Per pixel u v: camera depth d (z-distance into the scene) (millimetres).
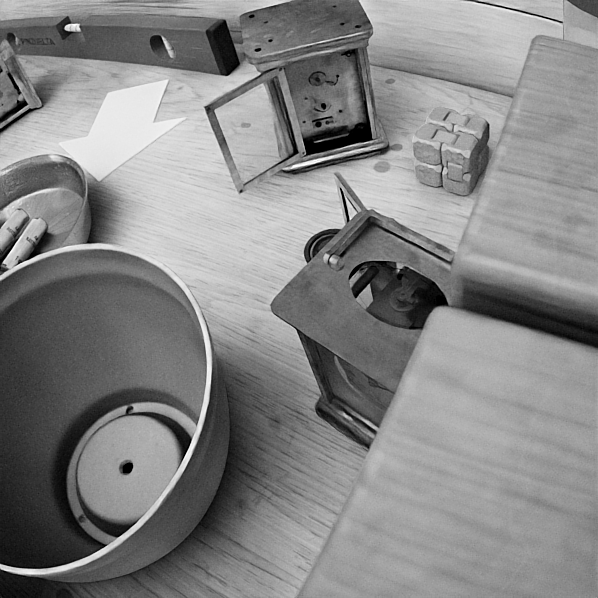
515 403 76
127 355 328
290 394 331
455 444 74
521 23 385
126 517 289
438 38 443
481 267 90
